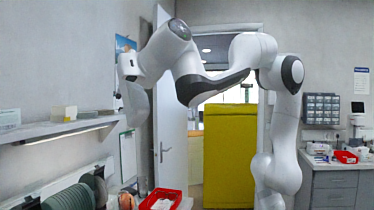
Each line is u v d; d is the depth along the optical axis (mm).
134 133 1638
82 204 683
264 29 2276
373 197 1527
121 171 1450
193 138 3842
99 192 824
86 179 808
